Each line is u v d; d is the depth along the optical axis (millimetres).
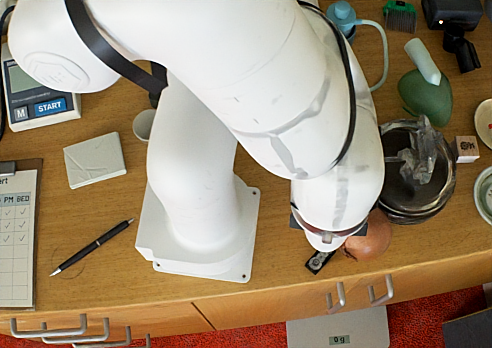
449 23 791
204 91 274
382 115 758
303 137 313
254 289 671
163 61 255
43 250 692
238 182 643
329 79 306
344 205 406
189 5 221
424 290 1185
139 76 269
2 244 691
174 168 432
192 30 228
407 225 698
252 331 1478
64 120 754
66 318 838
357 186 392
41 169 732
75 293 671
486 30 816
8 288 668
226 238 614
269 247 691
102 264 685
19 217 705
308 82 287
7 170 721
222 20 227
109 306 665
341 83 326
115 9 230
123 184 725
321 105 305
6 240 693
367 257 634
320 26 342
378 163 398
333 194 397
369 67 787
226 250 613
